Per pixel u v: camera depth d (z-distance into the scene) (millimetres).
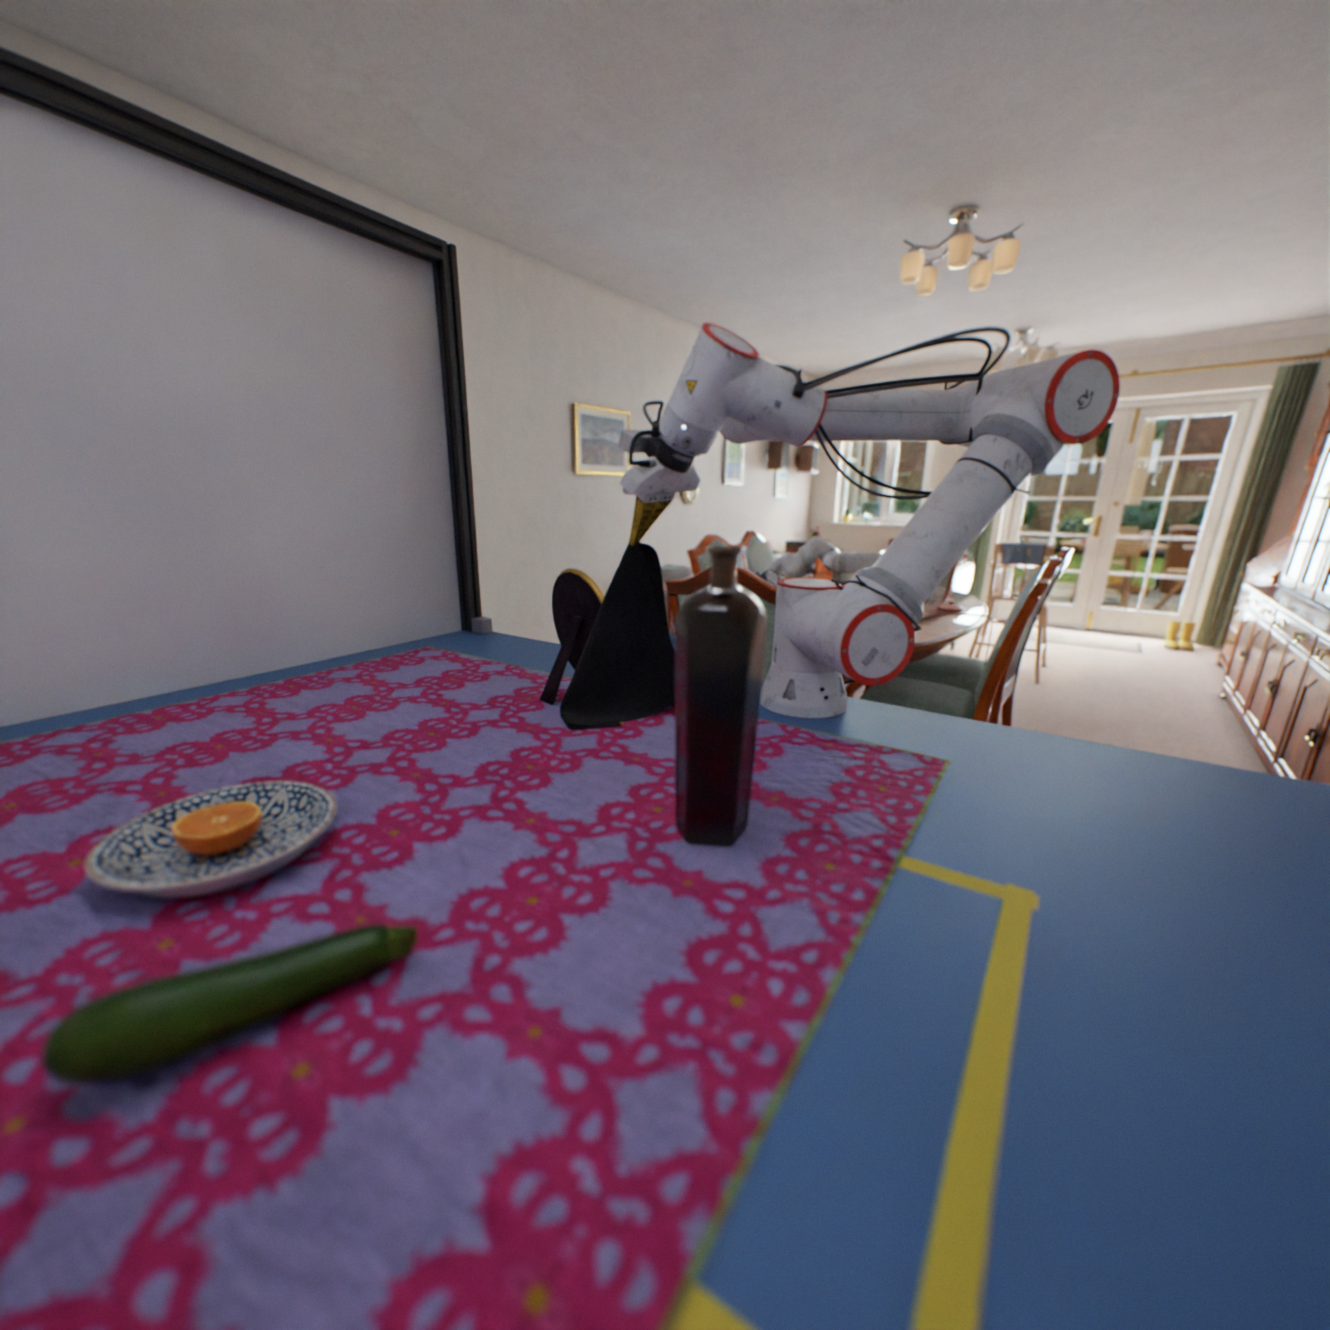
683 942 505
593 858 620
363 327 1285
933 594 3307
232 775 788
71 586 979
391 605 1446
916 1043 416
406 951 467
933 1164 342
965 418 962
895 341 5217
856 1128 360
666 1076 388
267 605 1218
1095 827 692
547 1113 365
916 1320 280
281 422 1186
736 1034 419
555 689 1066
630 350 4238
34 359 912
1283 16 1772
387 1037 414
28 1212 320
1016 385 869
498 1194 323
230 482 1132
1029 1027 430
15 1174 337
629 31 1787
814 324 4720
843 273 3636
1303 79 2039
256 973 413
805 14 1726
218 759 834
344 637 1362
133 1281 293
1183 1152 355
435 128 2258
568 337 3762
